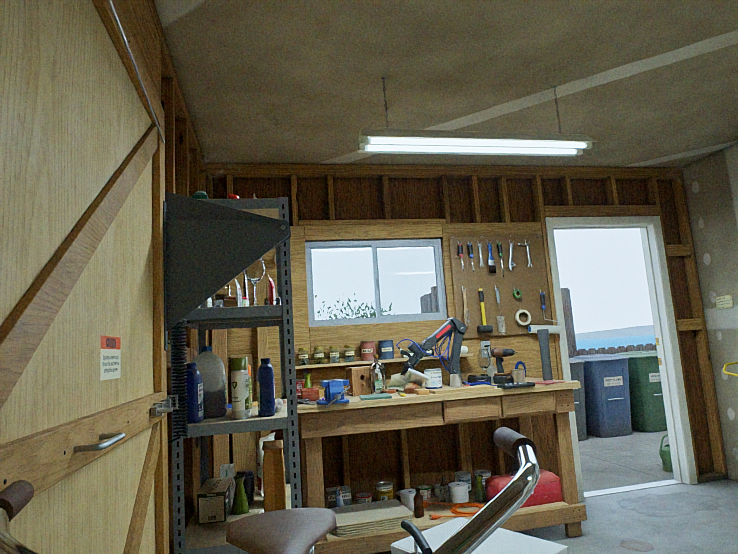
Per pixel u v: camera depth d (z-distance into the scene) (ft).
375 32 7.056
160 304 5.531
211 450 10.484
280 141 10.494
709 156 13.011
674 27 7.355
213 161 11.320
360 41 7.242
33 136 2.727
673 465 13.018
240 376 6.411
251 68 7.742
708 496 11.533
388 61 7.802
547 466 12.182
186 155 8.586
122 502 4.101
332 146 10.932
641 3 6.767
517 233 12.614
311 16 6.625
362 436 11.434
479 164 12.645
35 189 2.732
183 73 7.747
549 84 8.832
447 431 11.831
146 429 5.010
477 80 8.545
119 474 4.054
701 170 13.270
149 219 5.502
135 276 4.815
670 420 13.029
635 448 16.797
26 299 2.521
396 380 10.630
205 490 6.894
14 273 2.468
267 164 11.630
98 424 3.349
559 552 5.995
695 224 13.526
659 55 8.095
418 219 12.196
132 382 4.563
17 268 2.500
